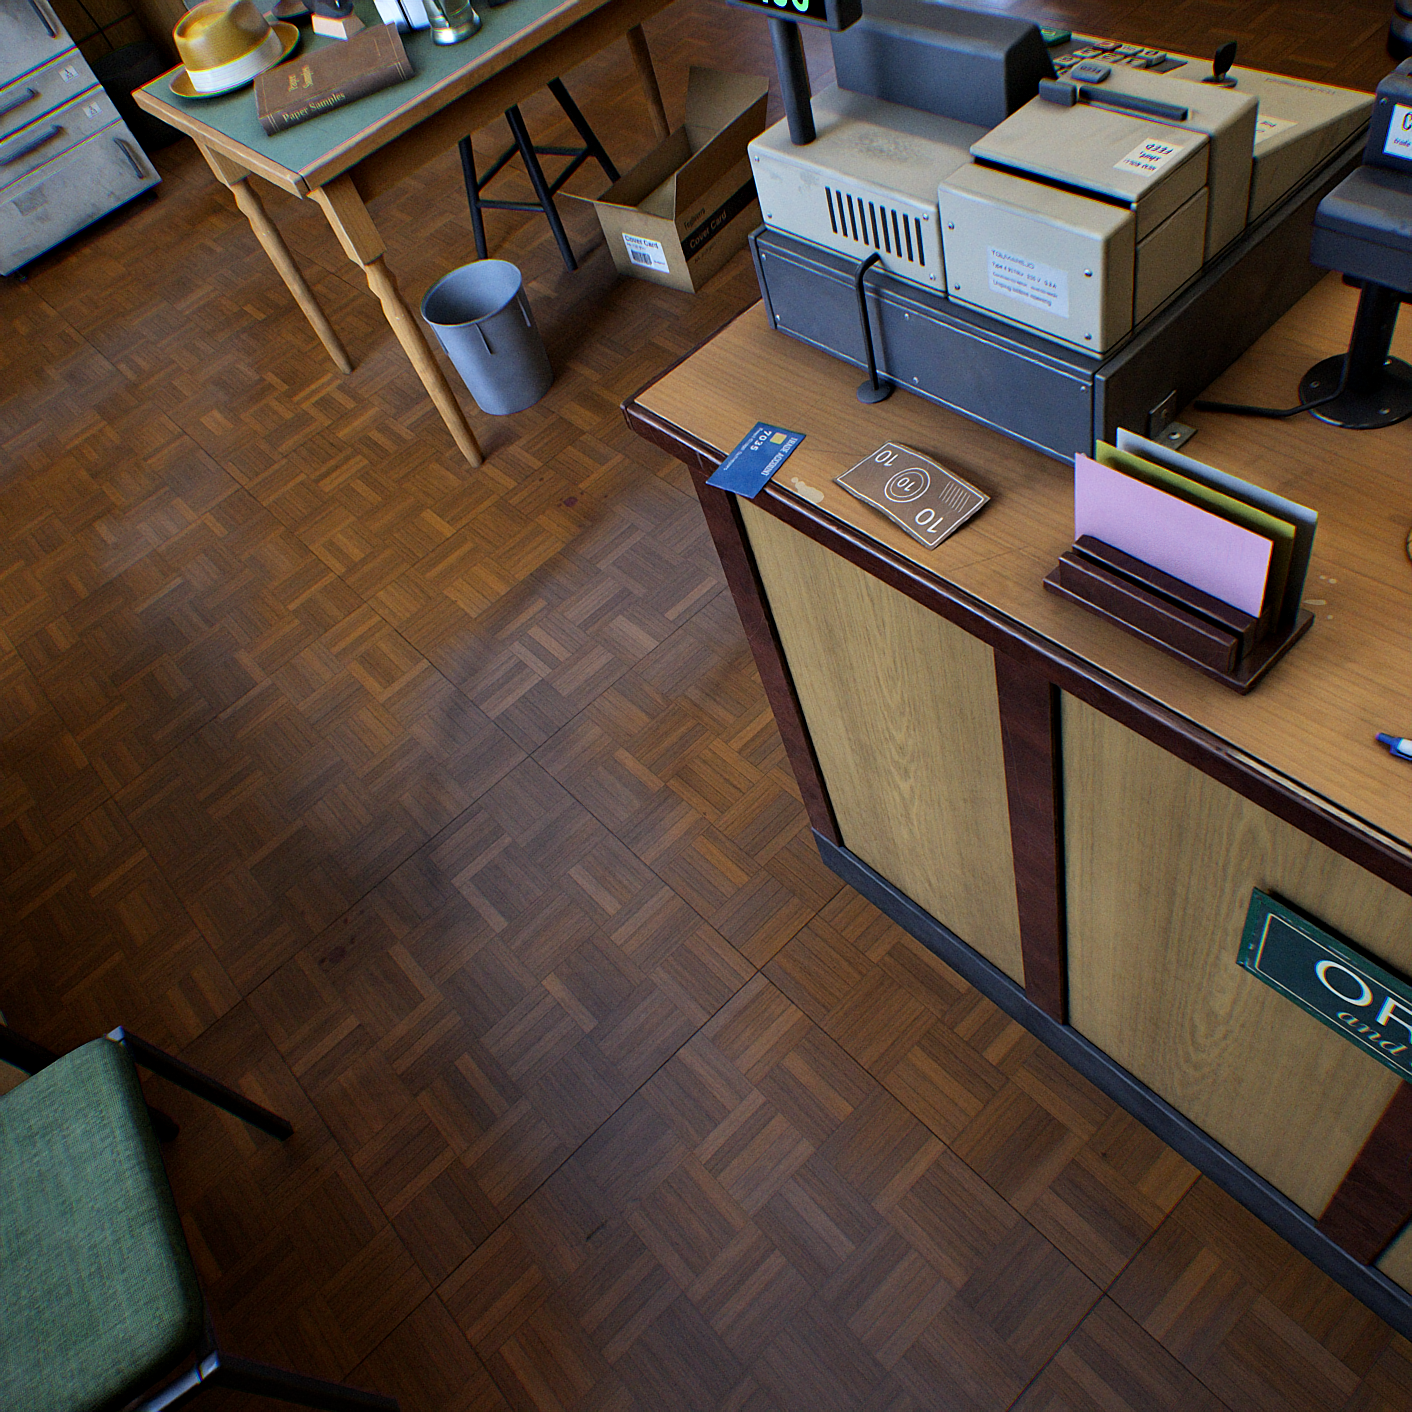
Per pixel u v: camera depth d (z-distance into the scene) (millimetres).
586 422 2716
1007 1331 1430
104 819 2314
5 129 3608
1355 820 734
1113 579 835
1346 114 944
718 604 2273
